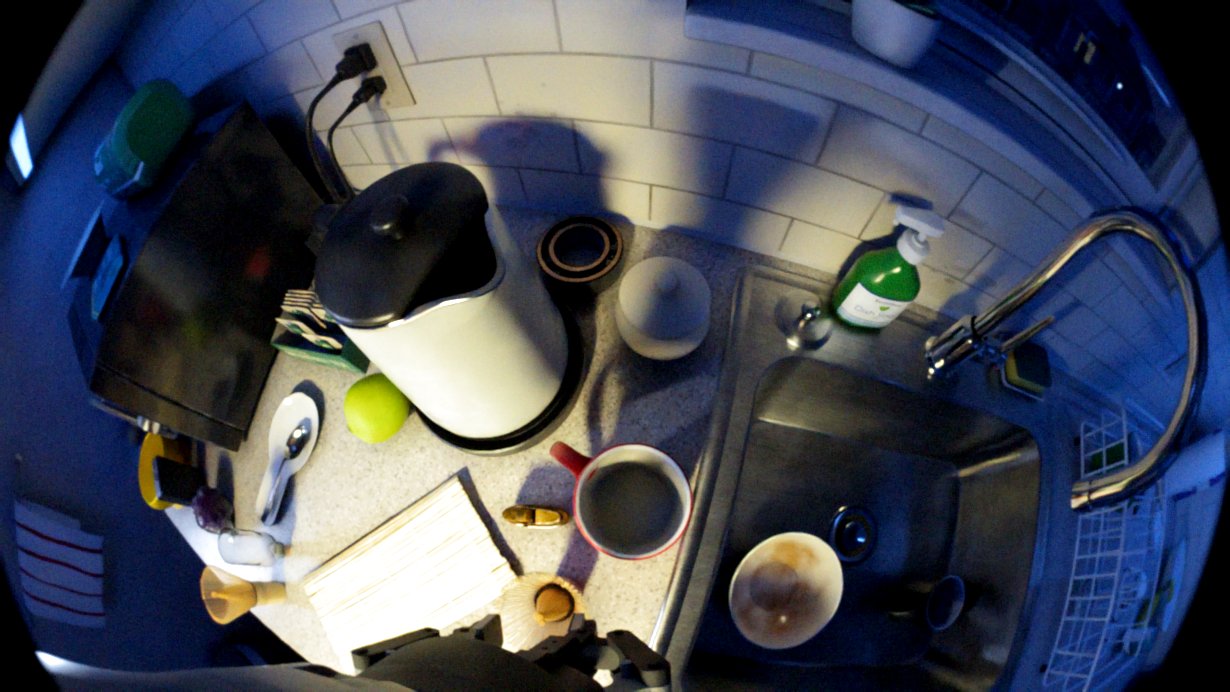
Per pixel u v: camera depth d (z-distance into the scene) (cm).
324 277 20.3
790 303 40.8
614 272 42.1
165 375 25.9
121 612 30.3
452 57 29.3
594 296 43.6
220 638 65.0
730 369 39.4
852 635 43.0
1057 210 19.0
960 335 31.9
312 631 31.9
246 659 59.8
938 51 20.0
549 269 41.6
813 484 51.8
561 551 34.9
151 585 44.2
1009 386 34.5
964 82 18.7
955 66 19.8
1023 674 20.7
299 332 40.5
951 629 36.9
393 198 19.0
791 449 53.9
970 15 14.6
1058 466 30.7
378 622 31.9
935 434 44.1
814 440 54.0
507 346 26.5
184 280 26.7
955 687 26.9
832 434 53.8
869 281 33.3
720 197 39.2
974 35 16.2
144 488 33.0
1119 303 19.3
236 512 37.1
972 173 22.8
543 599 26.4
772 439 54.6
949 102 17.4
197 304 29.2
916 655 39.5
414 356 22.6
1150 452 6.1
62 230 18.4
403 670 7.4
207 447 40.6
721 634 45.7
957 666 30.8
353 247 20.5
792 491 51.8
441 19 25.1
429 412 31.4
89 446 31.7
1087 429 31.1
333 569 33.7
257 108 35.7
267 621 31.9
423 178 22.1
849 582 46.1
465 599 32.7
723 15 20.2
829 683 35.7
